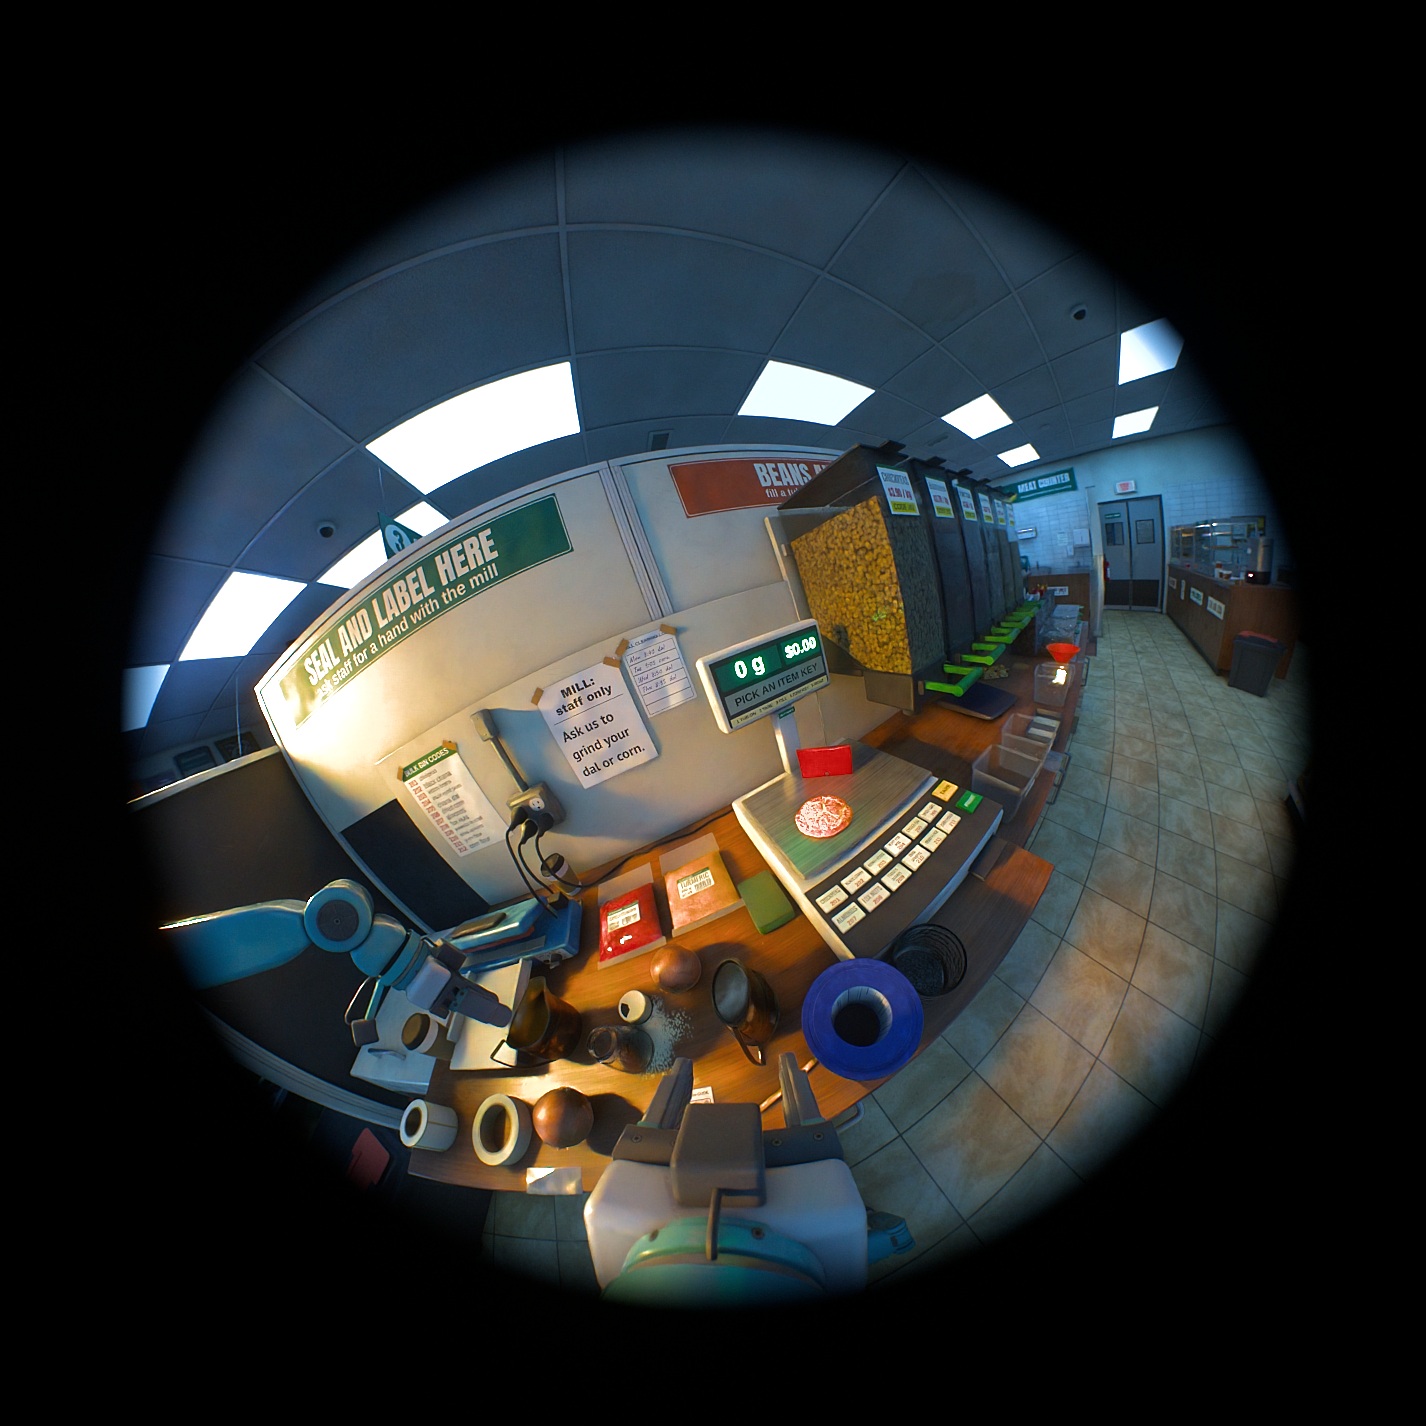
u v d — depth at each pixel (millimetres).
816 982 166
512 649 438
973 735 563
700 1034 208
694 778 618
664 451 432
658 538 487
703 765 618
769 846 402
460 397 472
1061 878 515
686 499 482
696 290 384
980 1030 304
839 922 241
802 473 549
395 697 350
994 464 2221
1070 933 344
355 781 321
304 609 657
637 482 438
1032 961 372
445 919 468
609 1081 151
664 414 1227
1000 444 1619
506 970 285
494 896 494
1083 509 1612
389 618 312
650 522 472
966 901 238
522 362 484
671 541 497
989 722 571
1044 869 199
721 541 532
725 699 452
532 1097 113
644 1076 159
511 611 420
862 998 173
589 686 490
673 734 576
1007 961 431
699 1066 169
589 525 433
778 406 1344
